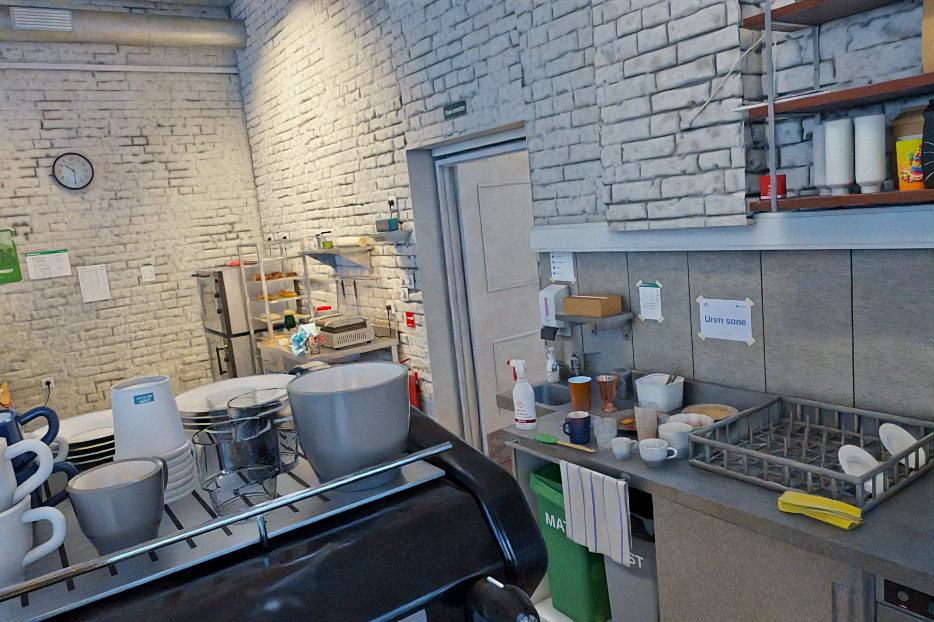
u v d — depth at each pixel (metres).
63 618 0.434
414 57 3.909
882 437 1.901
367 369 0.630
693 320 2.622
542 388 3.238
